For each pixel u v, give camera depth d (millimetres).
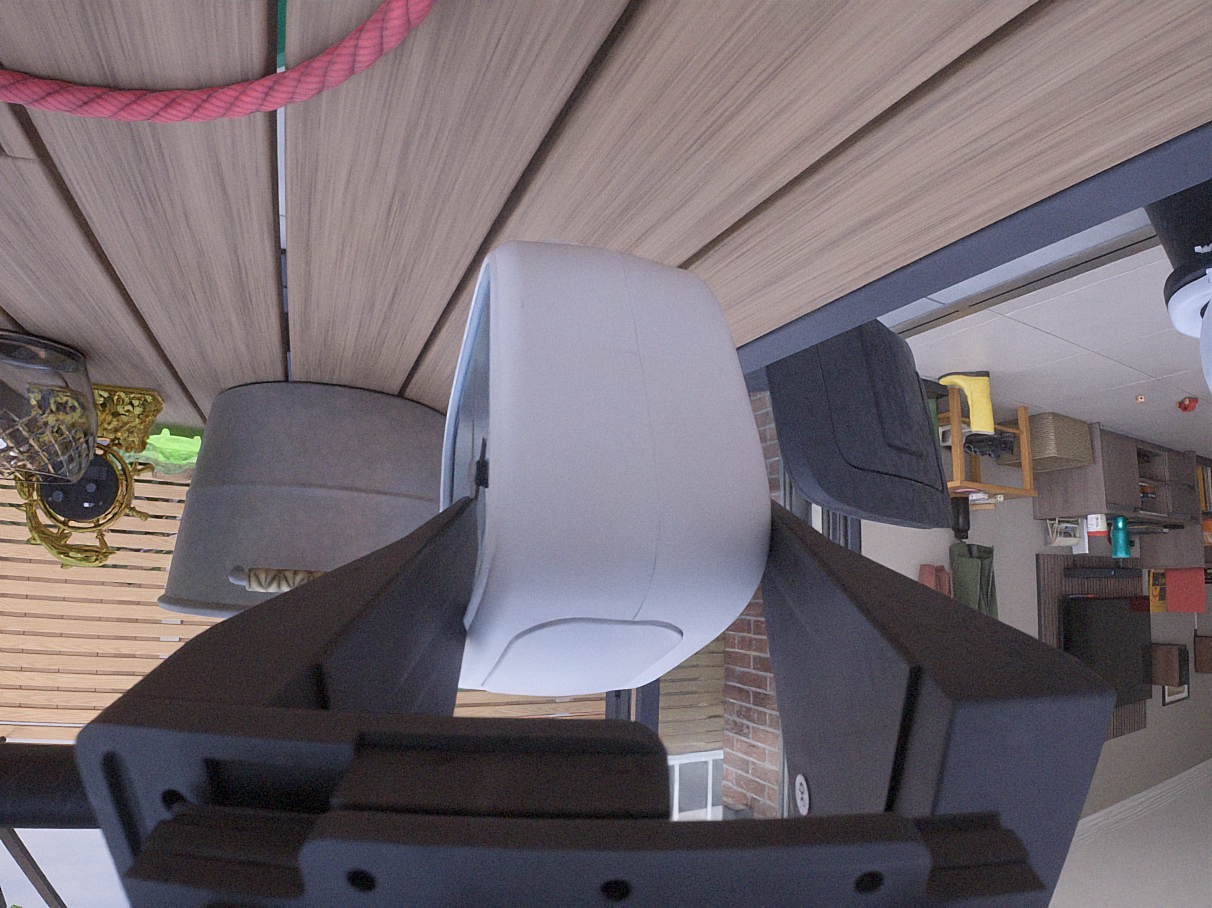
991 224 266
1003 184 232
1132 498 3473
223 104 185
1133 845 3335
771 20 166
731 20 167
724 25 169
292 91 181
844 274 316
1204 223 1007
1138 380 2660
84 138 207
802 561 110
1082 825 3599
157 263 309
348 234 286
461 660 127
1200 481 4062
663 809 53
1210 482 4106
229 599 461
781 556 122
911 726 74
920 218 261
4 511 1828
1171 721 4310
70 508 507
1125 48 159
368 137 218
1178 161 204
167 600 489
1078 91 179
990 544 3469
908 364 1056
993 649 75
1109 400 2985
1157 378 2615
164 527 2049
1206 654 4477
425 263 315
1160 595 4324
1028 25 159
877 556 3057
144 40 166
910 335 2309
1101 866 3115
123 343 425
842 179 238
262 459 493
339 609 84
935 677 69
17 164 217
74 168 224
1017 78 178
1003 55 170
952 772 67
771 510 132
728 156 229
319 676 72
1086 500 3411
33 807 161
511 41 176
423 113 207
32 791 162
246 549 471
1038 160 216
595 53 182
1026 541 3633
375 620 87
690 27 170
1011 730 65
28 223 261
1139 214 1429
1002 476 3597
